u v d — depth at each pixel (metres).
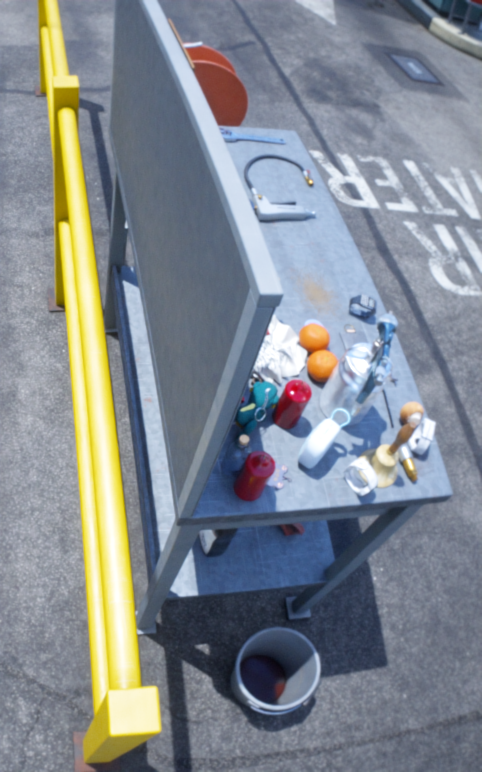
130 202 1.468
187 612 1.871
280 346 1.294
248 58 3.651
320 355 1.225
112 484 1.121
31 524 2.033
